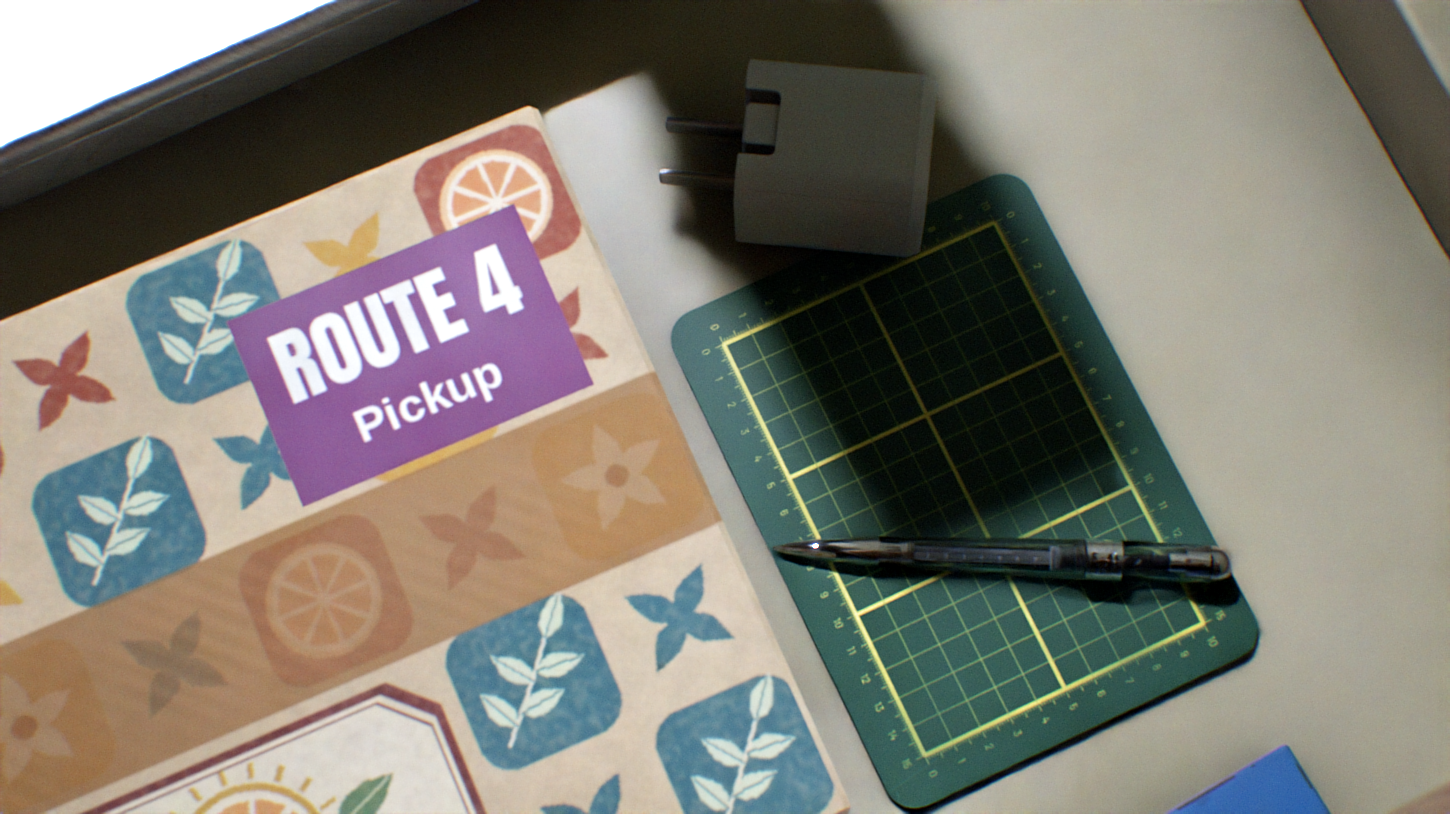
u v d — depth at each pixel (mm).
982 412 834
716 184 832
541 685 711
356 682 710
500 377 731
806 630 819
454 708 709
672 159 857
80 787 703
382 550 719
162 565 718
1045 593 820
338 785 704
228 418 728
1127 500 827
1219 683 816
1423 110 815
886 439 831
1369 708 815
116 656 712
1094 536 824
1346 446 835
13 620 714
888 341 839
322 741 707
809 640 819
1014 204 850
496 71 864
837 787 705
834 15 869
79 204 851
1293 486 832
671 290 846
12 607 715
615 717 709
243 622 714
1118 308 846
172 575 717
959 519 825
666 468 725
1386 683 817
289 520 721
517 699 710
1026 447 831
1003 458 830
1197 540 824
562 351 733
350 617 715
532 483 724
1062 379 836
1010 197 851
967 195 851
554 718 708
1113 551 809
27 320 734
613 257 848
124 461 725
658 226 851
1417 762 811
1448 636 820
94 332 734
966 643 815
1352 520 829
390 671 711
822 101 806
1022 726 809
